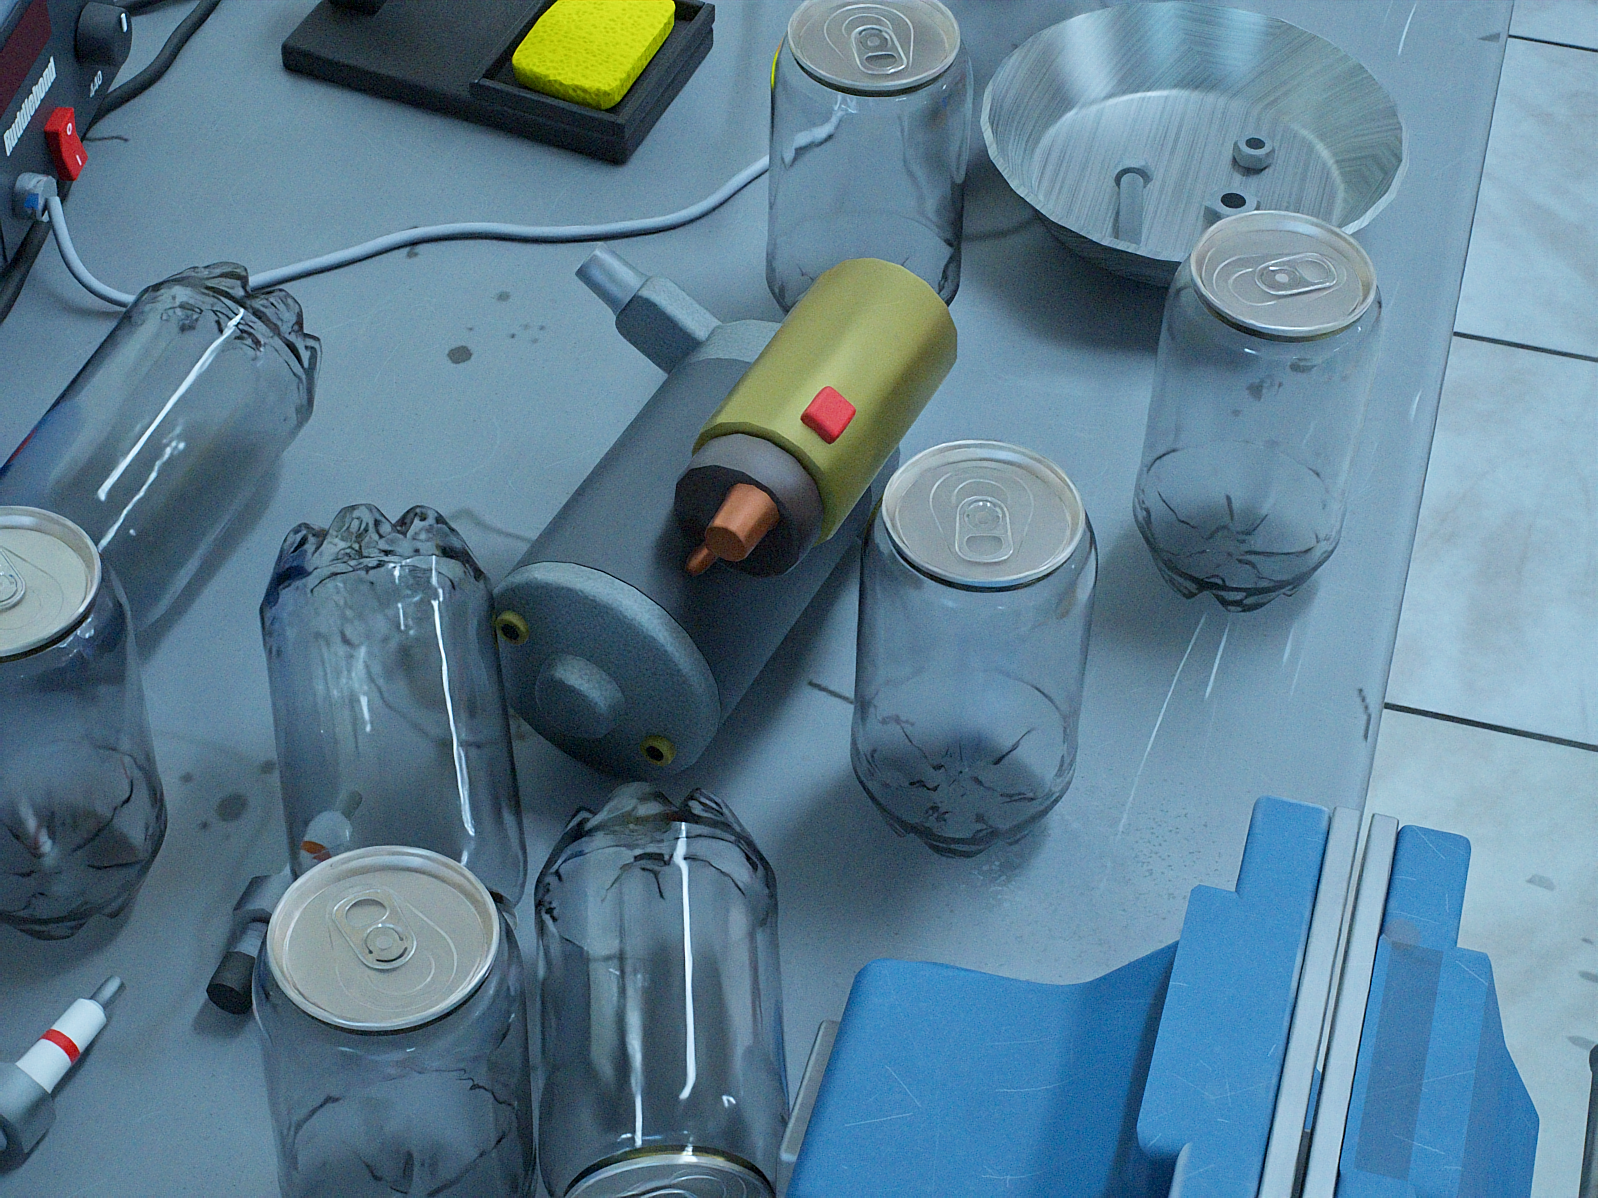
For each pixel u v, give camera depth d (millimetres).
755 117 1166
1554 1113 1938
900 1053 787
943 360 932
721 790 940
